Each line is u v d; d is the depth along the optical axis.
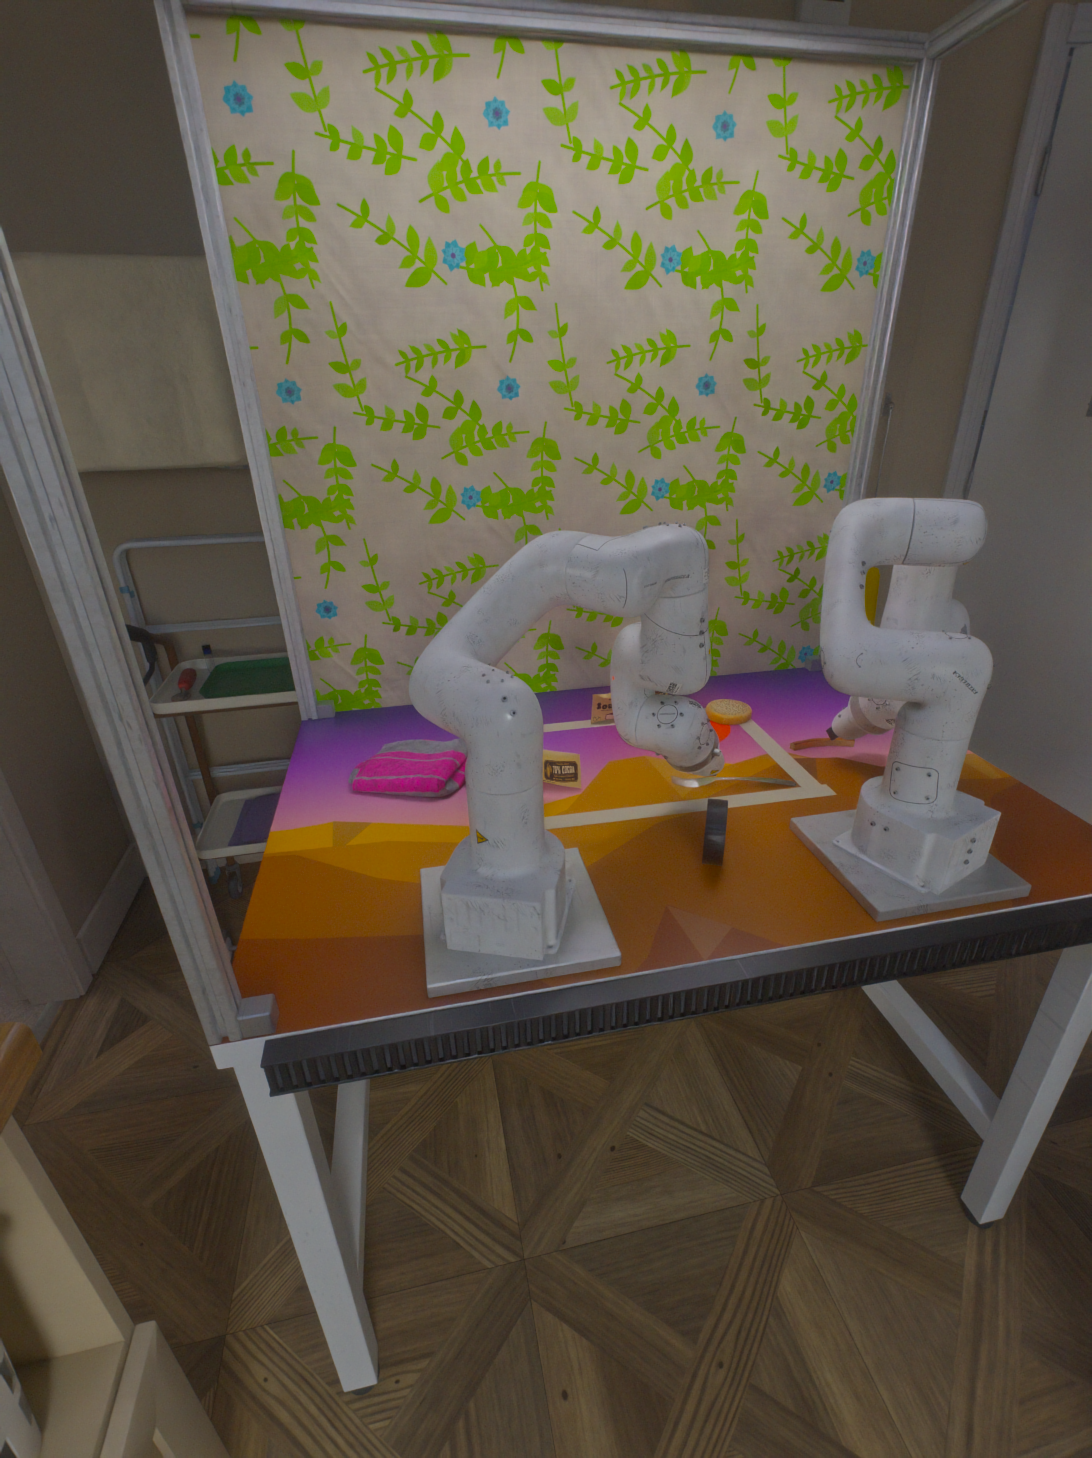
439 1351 1.057
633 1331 1.076
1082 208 1.738
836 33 1.024
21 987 1.672
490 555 1.285
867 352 1.261
